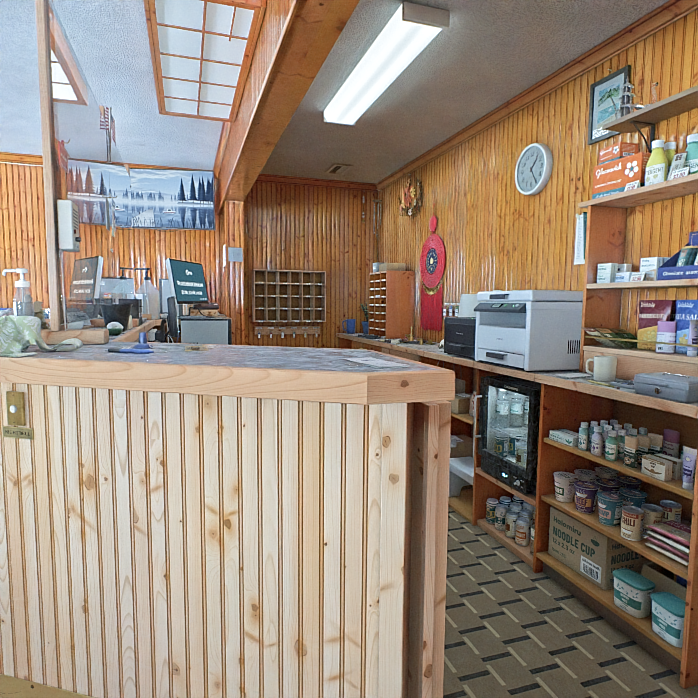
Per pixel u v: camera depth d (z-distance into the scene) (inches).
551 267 105.90
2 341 43.62
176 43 88.38
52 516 49.24
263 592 43.85
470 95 112.86
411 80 105.56
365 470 40.43
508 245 119.80
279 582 43.43
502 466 97.25
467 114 124.14
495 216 124.50
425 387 35.36
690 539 61.05
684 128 77.27
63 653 50.39
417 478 42.57
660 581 72.44
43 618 50.67
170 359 41.48
